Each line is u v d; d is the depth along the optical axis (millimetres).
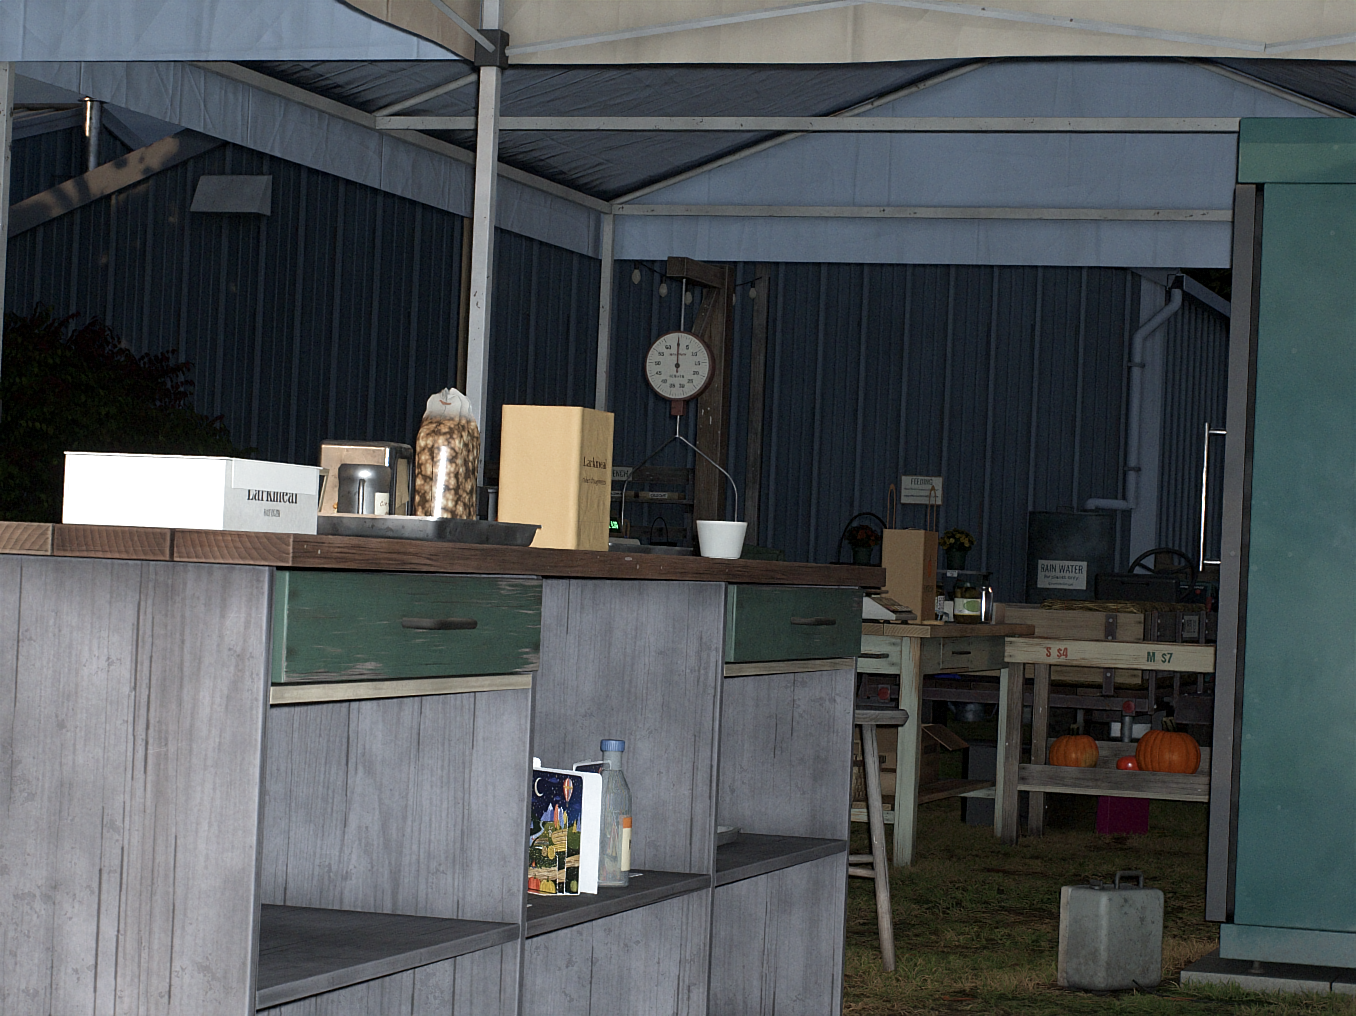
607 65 10470
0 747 3540
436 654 3883
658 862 5055
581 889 4676
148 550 3462
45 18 7949
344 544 3546
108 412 21318
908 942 8240
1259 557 7549
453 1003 4252
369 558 3613
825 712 5828
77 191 24748
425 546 3768
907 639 10311
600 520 4754
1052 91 11930
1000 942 8297
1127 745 11707
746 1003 5856
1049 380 22585
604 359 12349
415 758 4277
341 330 24155
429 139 10605
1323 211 7528
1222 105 11746
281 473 3674
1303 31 5882
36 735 3527
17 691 3535
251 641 3456
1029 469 22580
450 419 5196
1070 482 22522
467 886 4251
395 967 3829
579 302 23613
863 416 22958
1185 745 11331
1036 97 11947
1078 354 22507
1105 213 11806
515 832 4233
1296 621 7520
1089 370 22505
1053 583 21842
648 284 23463
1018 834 11926
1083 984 7360
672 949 5044
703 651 5043
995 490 22675
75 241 24789
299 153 9803
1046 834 11952
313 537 3467
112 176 24665
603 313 12356
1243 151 7586
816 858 5616
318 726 4319
